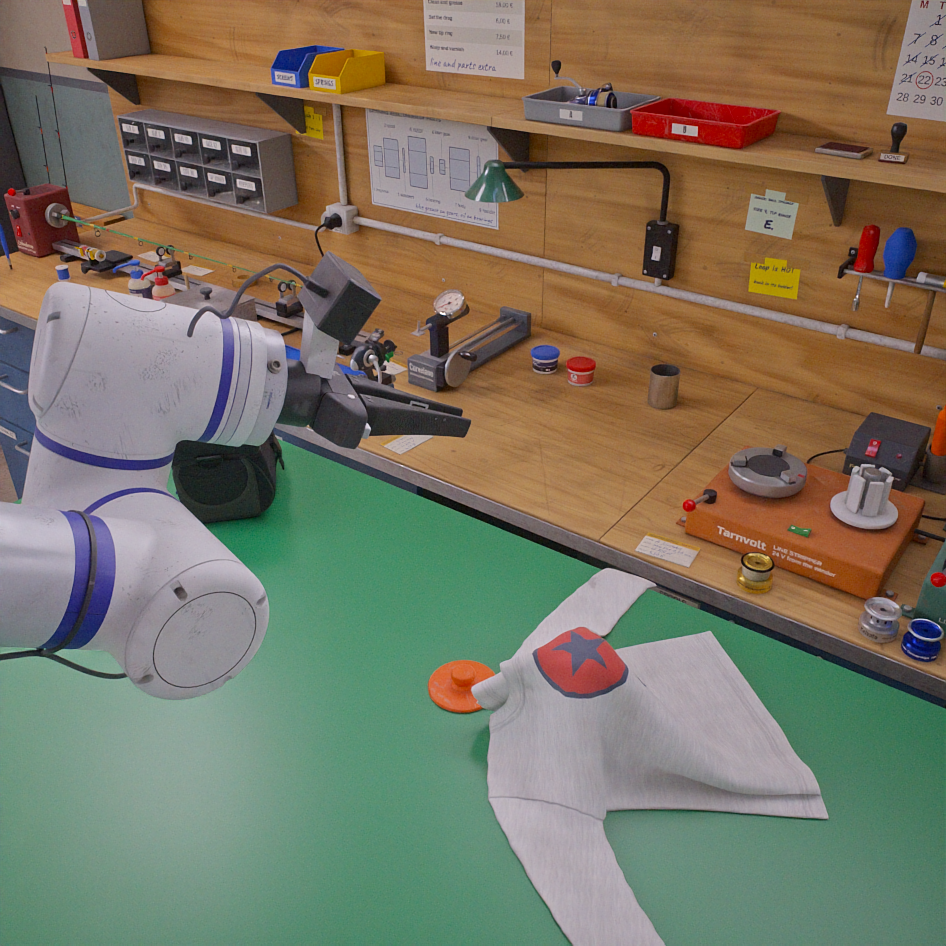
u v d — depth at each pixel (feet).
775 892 3.257
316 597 4.643
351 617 4.513
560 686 3.585
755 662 4.223
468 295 7.807
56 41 9.768
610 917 3.169
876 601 4.398
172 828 3.506
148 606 1.868
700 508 4.967
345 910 3.217
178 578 1.895
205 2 8.166
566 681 3.566
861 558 4.577
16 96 10.644
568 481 5.564
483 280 7.643
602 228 6.776
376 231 8.120
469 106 6.523
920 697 4.412
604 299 7.025
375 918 3.190
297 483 5.538
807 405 6.345
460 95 6.874
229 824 3.518
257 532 5.119
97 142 10.098
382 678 4.161
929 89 5.171
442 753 3.797
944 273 5.533
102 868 3.365
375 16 7.164
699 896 3.247
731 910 3.202
